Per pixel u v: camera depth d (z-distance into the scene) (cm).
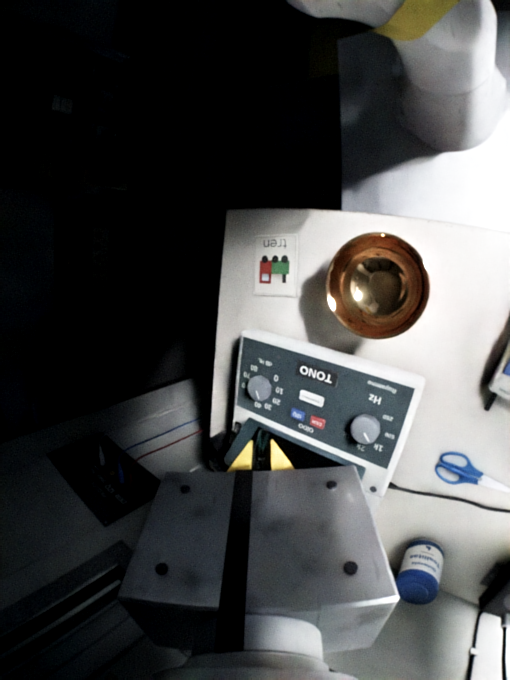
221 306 61.2
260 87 114.0
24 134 138.1
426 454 42.4
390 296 40.5
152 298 192.1
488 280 32.7
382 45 35.3
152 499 64.7
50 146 154.3
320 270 47.1
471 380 36.6
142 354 212.3
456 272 35.1
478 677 27.7
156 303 190.6
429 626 38.1
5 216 150.8
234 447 53.3
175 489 17.0
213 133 136.3
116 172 176.6
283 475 17.5
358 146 43.9
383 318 40.5
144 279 193.5
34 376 188.9
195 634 10.5
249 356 52.9
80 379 220.7
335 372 43.5
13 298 171.8
